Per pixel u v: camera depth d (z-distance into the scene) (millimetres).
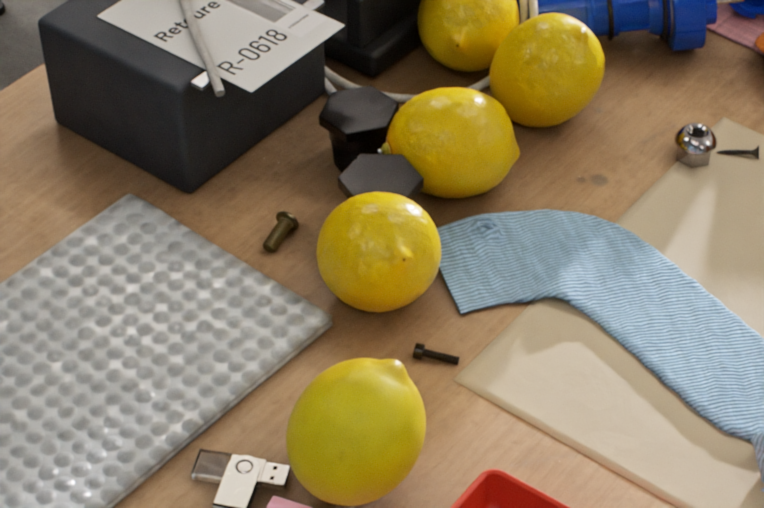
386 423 675
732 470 743
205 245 833
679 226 854
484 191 850
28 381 770
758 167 889
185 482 731
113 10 850
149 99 825
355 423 674
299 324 789
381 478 686
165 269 813
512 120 899
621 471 741
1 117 906
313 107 916
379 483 688
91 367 767
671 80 942
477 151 825
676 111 922
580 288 813
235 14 849
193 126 831
